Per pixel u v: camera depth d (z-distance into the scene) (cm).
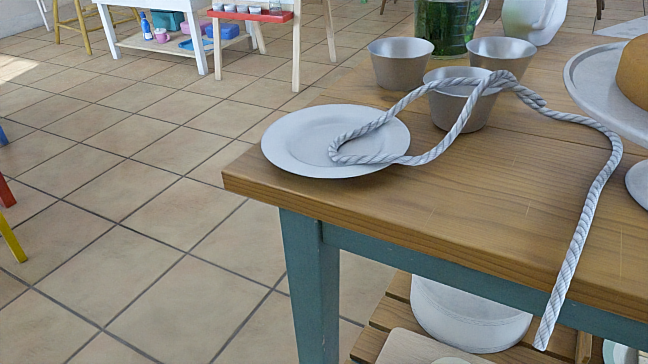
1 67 320.2
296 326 65.6
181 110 242.6
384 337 93.5
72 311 131.6
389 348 89.3
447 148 50.2
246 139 212.3
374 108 55.3
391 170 47.1
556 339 90.9
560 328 93.0
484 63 59.2
